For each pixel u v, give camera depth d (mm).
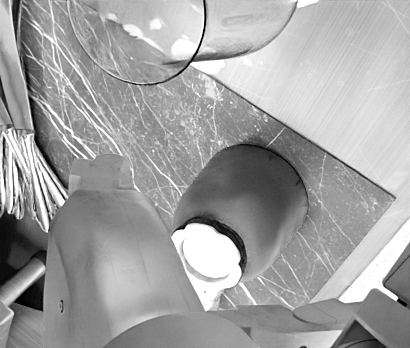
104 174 248
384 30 353
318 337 191
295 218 414
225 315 194
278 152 426
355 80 377
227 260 381
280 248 400
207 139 449
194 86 432
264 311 201
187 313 153
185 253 396
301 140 413
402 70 359
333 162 410
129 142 485
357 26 359
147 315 159
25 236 613
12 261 646
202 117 442
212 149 451
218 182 393
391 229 415
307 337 190
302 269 466
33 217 576
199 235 382
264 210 385
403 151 384
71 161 526
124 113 473
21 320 602
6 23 448
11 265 651
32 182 529
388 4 344
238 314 196
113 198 206
